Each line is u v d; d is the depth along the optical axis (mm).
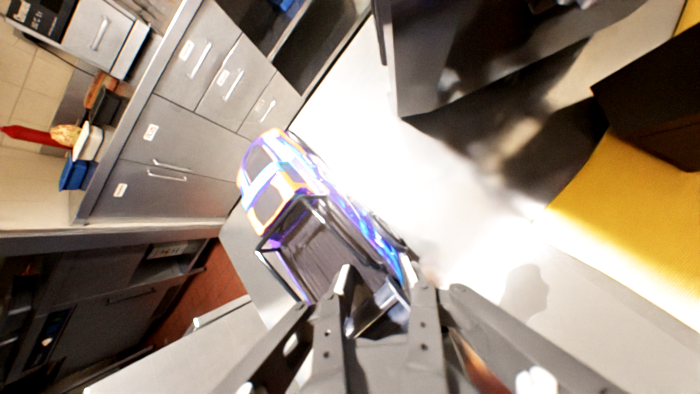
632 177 127
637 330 115
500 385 138
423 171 190
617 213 127
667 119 102
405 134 204
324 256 149
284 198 140
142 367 268
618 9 110
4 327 862
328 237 150
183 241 1510
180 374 290
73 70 816
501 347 55
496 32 95
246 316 445
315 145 252
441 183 181
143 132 753
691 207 114
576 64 151
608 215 129
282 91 1116
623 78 114
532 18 93
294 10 930
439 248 172
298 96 1226
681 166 115
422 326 61
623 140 132
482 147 171
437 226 176
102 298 1087
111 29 616
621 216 126
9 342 912
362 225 145
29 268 1073
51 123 856
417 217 185
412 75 128
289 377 71
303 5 912
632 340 115
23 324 921
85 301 1005
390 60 129
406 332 104
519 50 119
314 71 1260
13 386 1439
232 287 1501
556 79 156
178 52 681
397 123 210
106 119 704
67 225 743
